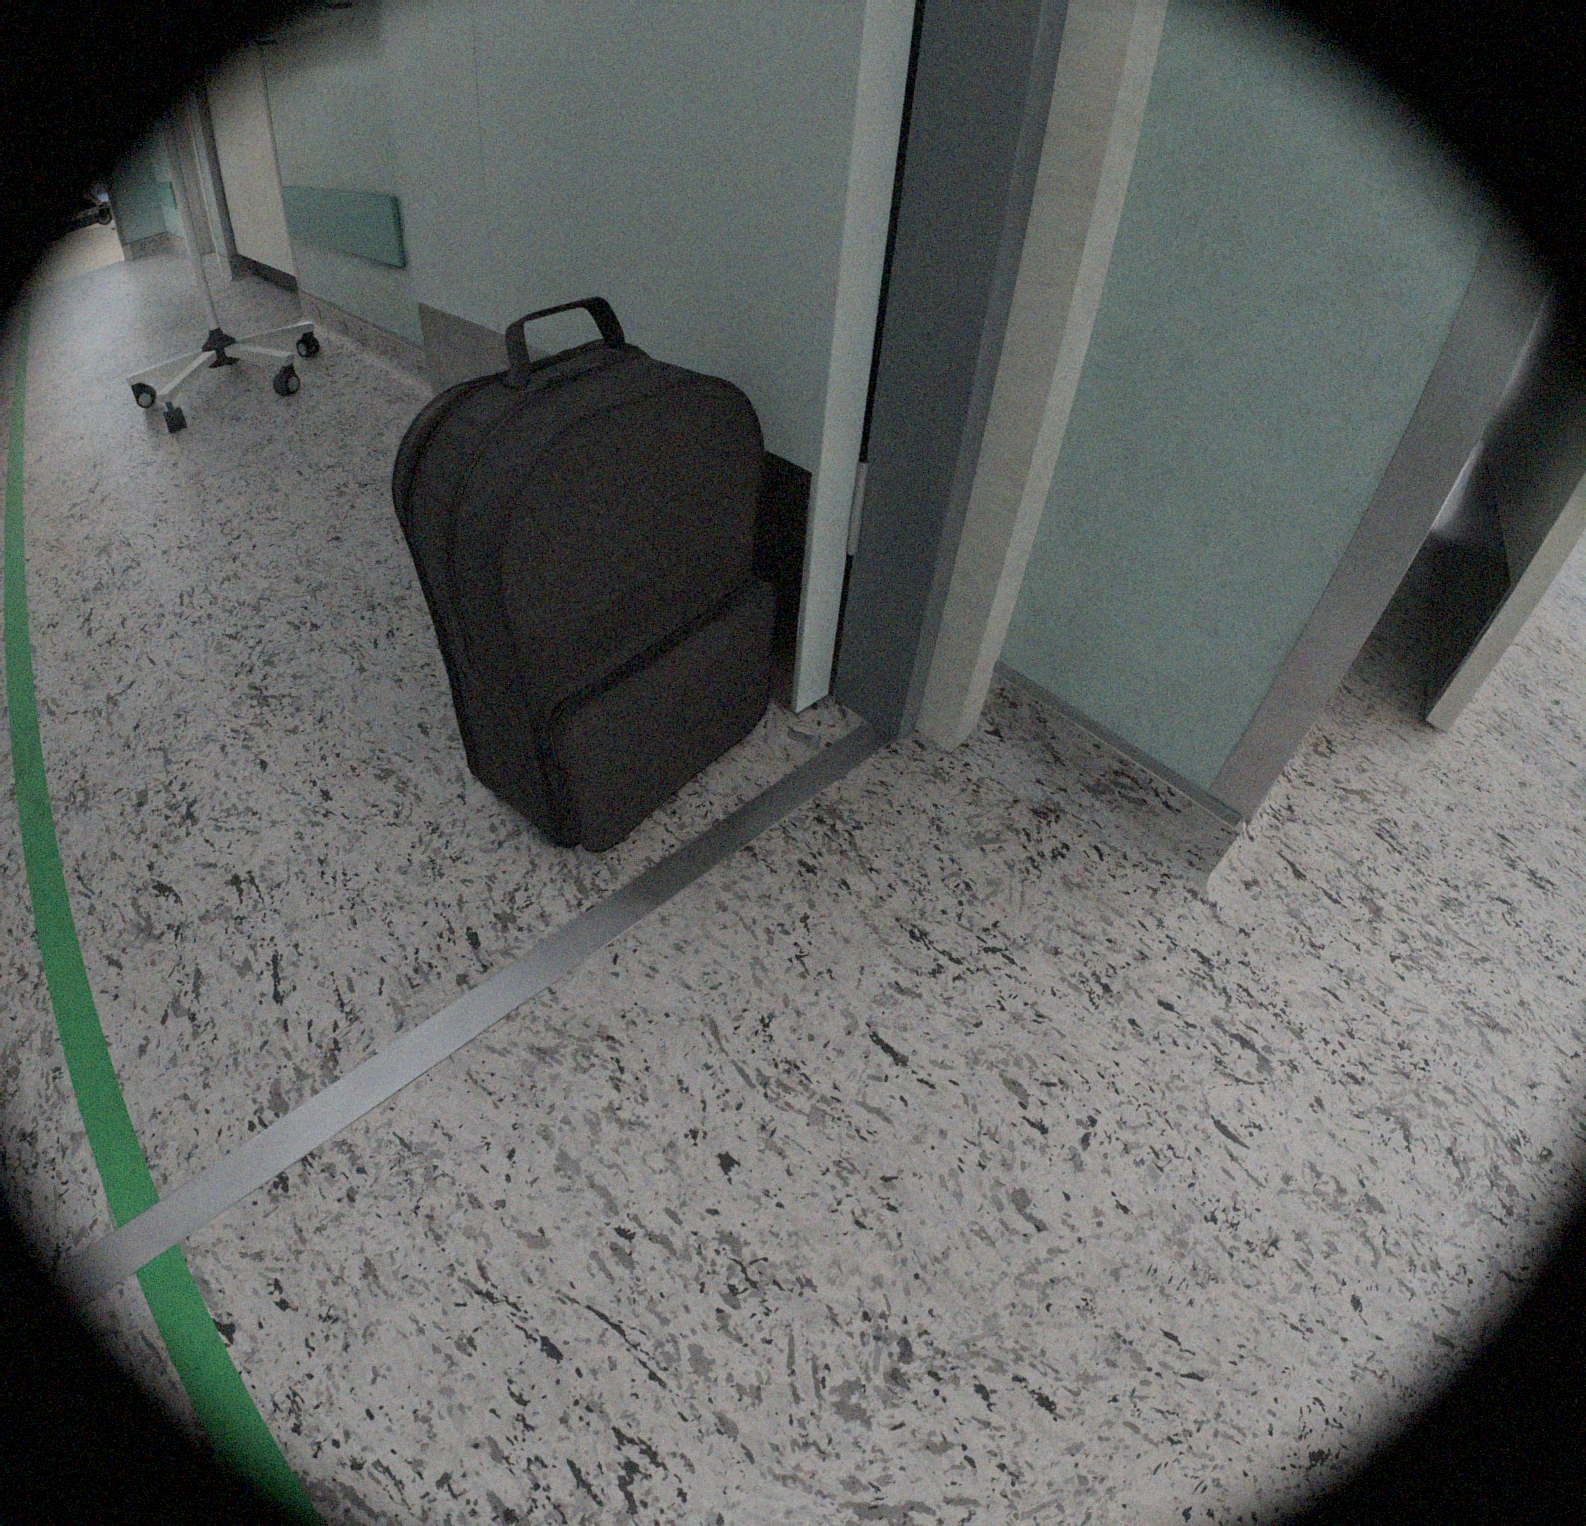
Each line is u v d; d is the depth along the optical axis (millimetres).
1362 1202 531
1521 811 879
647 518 582
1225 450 544
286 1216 480
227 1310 424
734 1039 623
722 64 512
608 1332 459
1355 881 777
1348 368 447
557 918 689
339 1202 495
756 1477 401
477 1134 547
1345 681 1045
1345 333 436
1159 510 611
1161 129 446
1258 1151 567
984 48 428
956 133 480
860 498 731
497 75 696
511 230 825
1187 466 574
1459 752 956
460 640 593
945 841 784
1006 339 582
